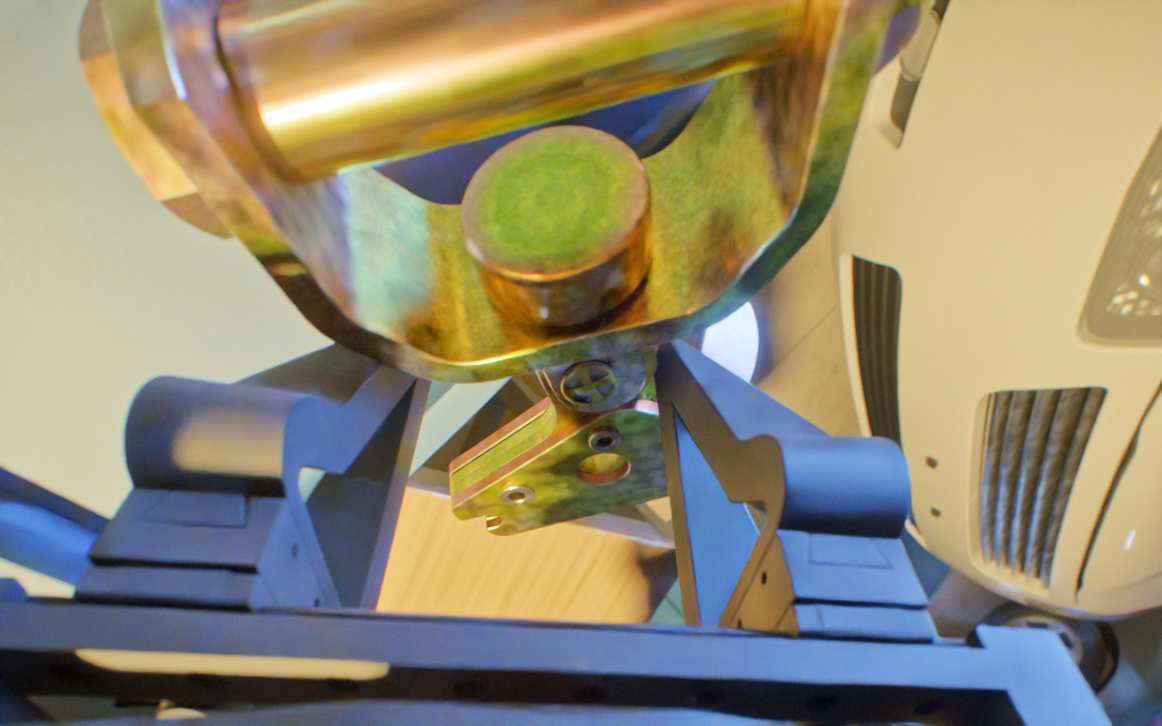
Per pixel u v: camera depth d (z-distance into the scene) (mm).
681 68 79
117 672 68
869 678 75
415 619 76
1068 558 1070
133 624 67
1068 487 923
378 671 69
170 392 77
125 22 64
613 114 180
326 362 105
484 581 544
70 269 143
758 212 99
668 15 74
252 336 170
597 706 77
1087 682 3337
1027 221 661
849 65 73
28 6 117
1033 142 621
